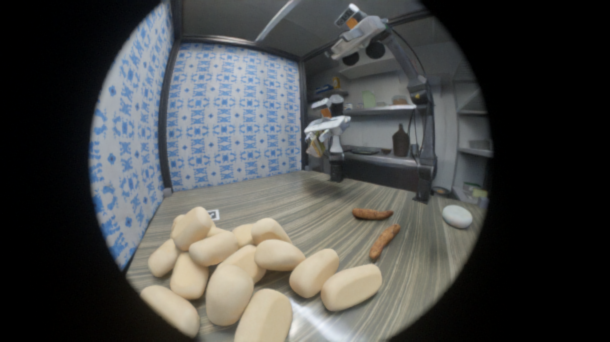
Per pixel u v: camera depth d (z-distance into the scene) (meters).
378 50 0.906
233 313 0.072
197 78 0.539
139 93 0.208
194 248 0.131
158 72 0.311
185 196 0.491
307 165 1.021
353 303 0.092
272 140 0.883
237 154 0.751
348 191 0.570
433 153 0.303
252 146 0.806
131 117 0.191
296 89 0.948
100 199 0.069
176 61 0.427
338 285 0.112
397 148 1.027
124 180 0.152
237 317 0.073
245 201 0.503
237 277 0.103
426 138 0.324
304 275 0.136
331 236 0.290
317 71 1.973
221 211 0.409
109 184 0.099
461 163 0.589
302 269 0.146
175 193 0.506
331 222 0.351
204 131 0.620
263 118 0.824
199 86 0.558
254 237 0.203
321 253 0.176
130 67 0.126
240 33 0.917
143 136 0.286
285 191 0.614
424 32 0.467
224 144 0.695
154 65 0.260
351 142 1.787
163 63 0.340
